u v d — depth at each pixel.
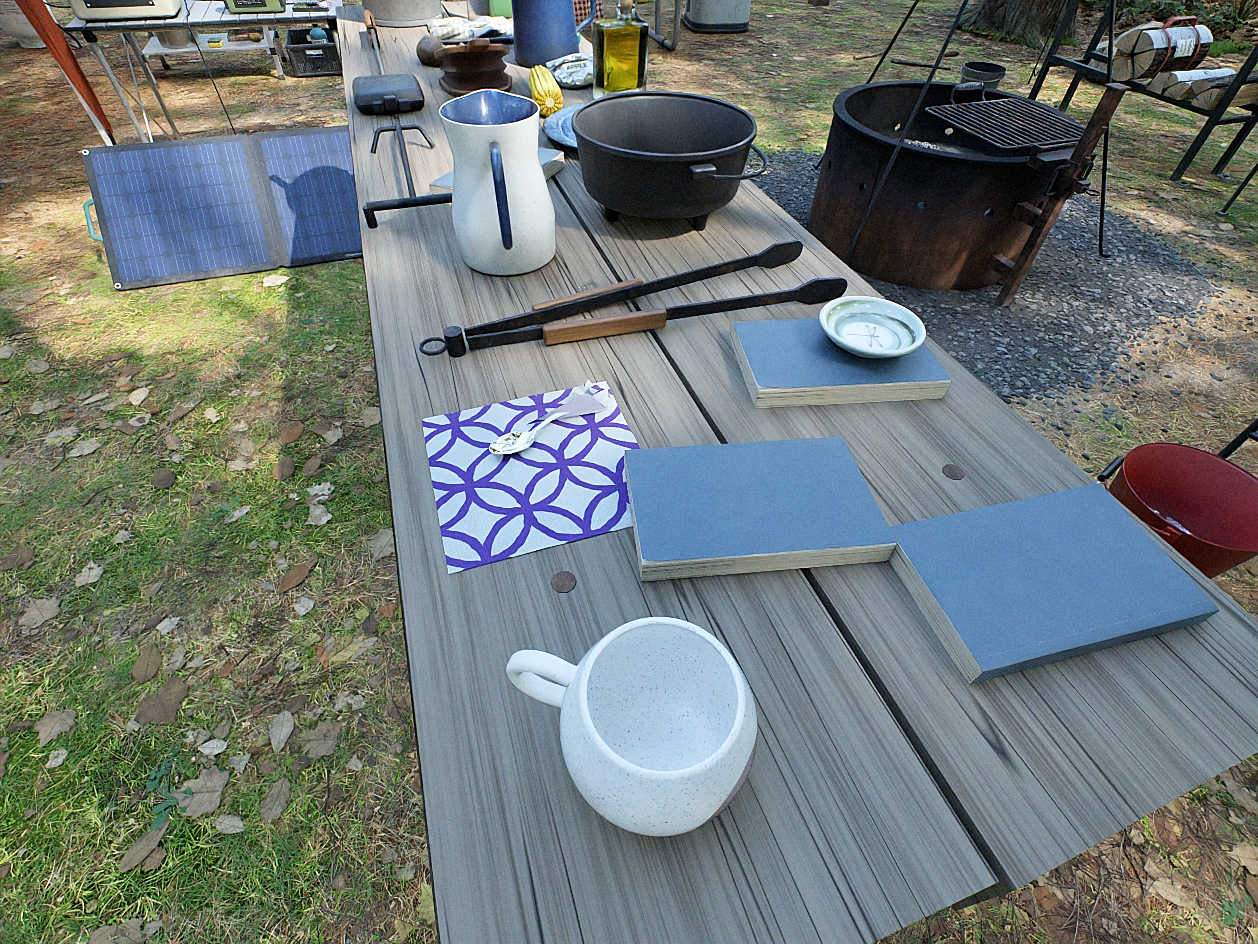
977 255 2.093
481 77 1.103
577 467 0.491
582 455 0.498
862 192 2.110
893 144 1.939
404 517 0.455
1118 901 0.953
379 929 0.909
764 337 0.587
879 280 2.226
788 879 0.305
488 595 0.411
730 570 0.421
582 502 0.466
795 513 0.436
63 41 2.234
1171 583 0.405
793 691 0.371
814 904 0.298
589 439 0.513
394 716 1.122
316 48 3.628
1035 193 1.972
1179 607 0.394
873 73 2.440
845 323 0.591
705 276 0.680
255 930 0.904
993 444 0.522
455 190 0.647
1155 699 0.372
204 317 1.974
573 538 0.444
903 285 2.202
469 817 0.321
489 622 0.398
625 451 0.476
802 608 0.410
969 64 3.502
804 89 3.769
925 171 1.936
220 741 1.084
